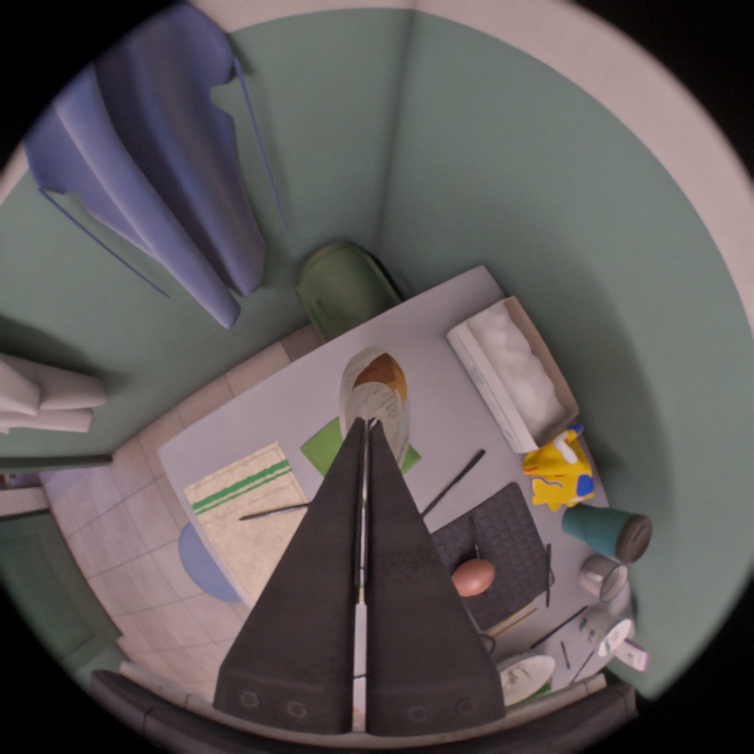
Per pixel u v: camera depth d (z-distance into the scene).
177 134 0.198
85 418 0.500
